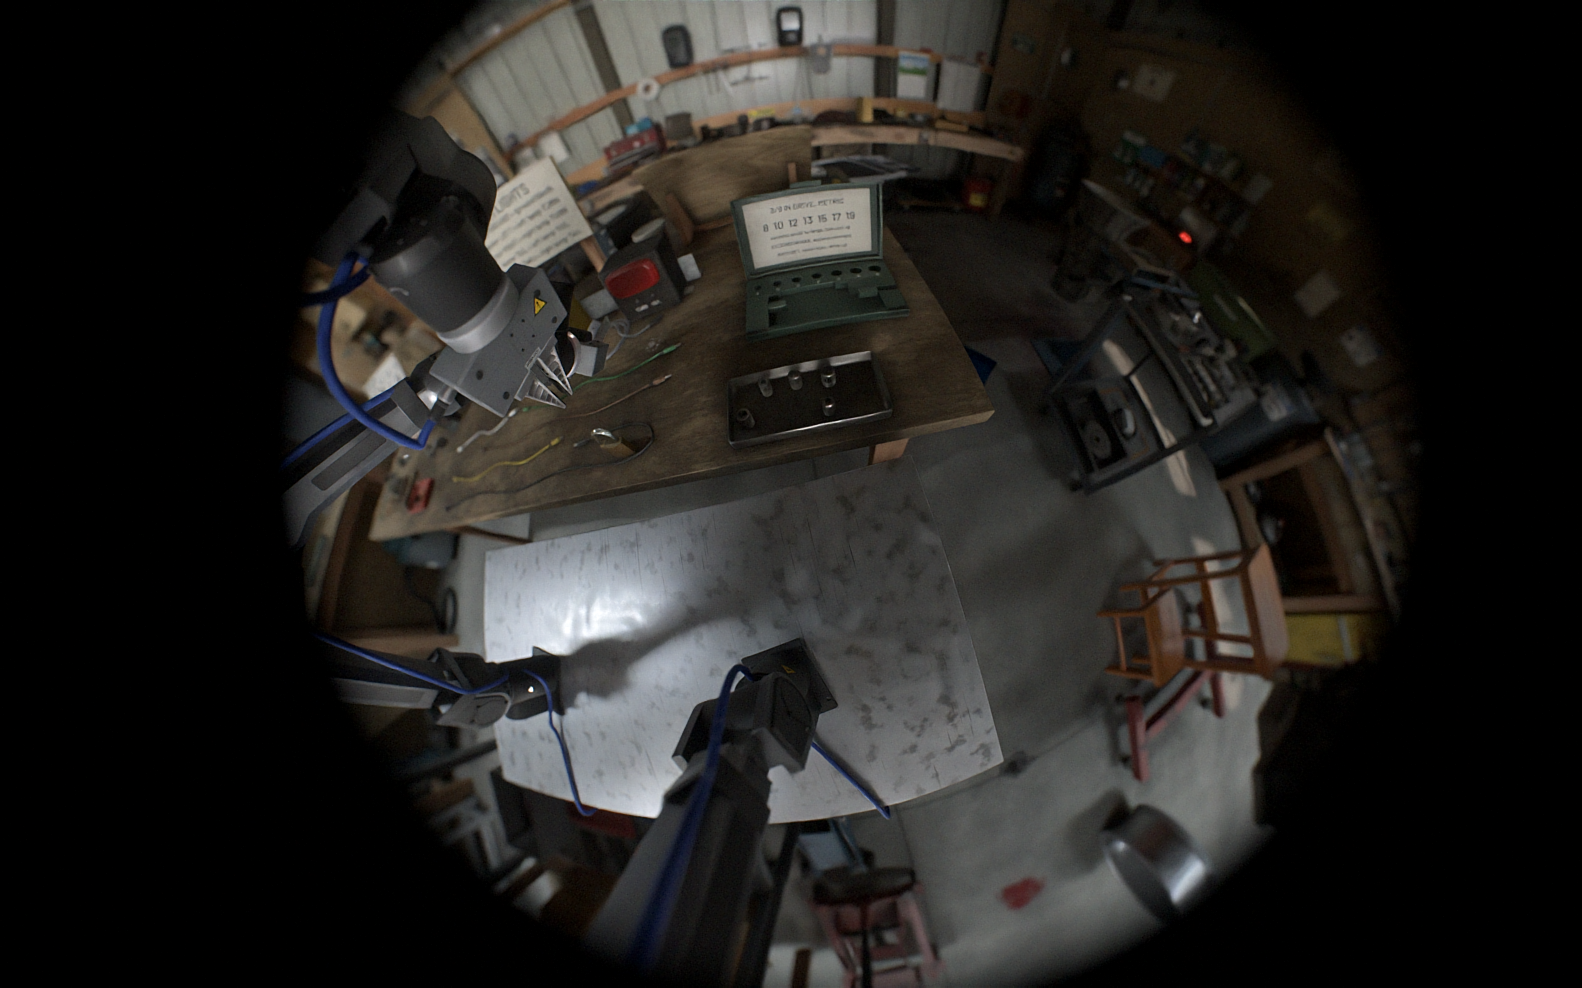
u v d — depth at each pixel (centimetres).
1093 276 112.9
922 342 48.0
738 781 7.9
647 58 82.4
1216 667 42.0
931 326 49.7
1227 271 97.7
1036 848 43.7
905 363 46.1
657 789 17.3
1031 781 63.4
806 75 135.0
